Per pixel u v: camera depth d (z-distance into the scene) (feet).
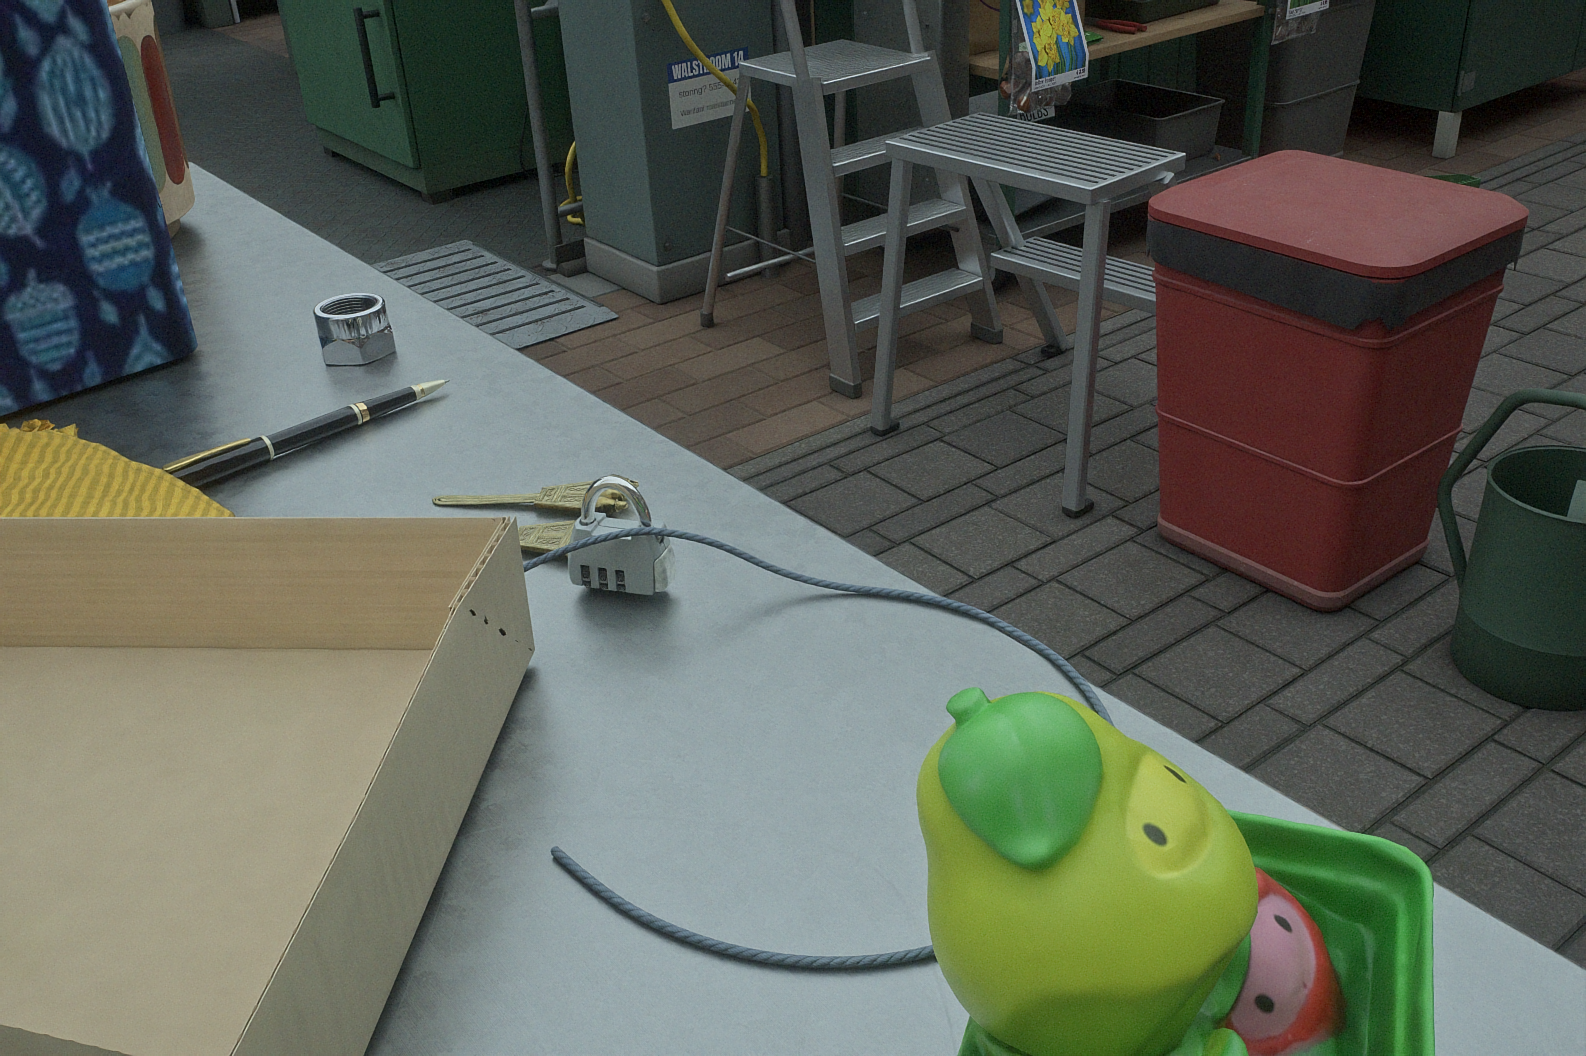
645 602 1.557
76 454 1.786
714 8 9.603
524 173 13.216
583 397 2.025
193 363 2.207
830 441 8.202
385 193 12.891
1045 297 8.732
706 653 1.468
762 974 1.097
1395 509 6.384
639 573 1.540
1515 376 8.476
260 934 1.137
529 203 12.410
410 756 1.122
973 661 1.432
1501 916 4.869
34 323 2.034
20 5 1.896
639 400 8.808
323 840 1.228
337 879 0.980
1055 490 7.582
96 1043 1.051
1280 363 6.079
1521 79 12.385
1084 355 6.974
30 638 1.509
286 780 1.301
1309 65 11.317
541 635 1.512
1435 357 6.012
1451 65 11.856
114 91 2.013
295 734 1.359
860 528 7.346
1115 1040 0.753
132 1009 1.077
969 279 9.059
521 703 1.411
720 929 1.139
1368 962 0.947
